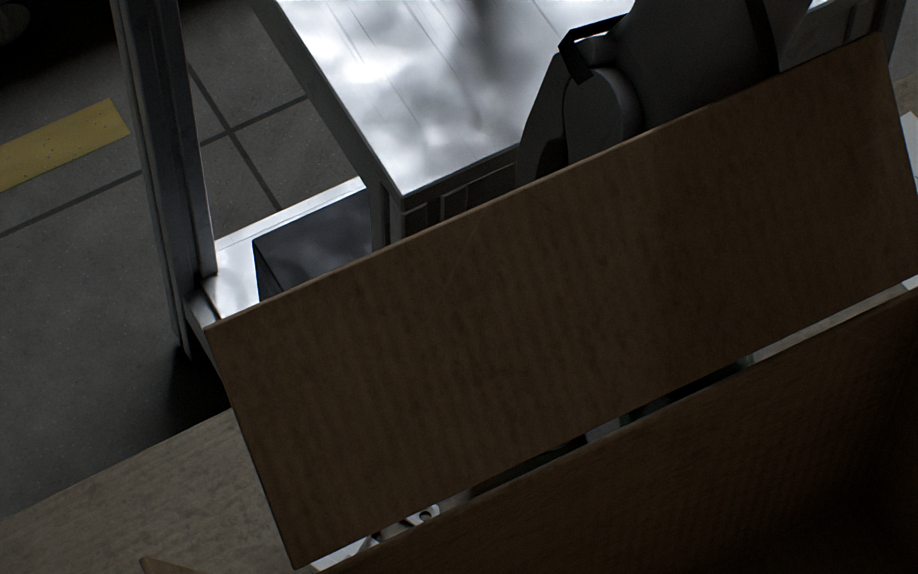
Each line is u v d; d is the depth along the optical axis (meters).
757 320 0.942
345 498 0.892
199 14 2.364
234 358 0.859
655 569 1.077
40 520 1.131
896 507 1.104
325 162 2.270
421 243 0.876
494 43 1.270
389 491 0.899
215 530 1.129
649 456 0.964
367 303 0.874
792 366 0.964
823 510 1.128
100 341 2.162
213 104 2.305
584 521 0.986
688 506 1.033
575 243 0.900
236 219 2.235
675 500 1.019
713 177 0.916
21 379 2.140
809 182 0.933
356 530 0.898
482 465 0.911
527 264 0.895
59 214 2.236
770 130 0.920
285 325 0.863
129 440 2.108
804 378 0.981
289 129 2.290
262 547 1.125
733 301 0.935
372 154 1.233
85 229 2.227
